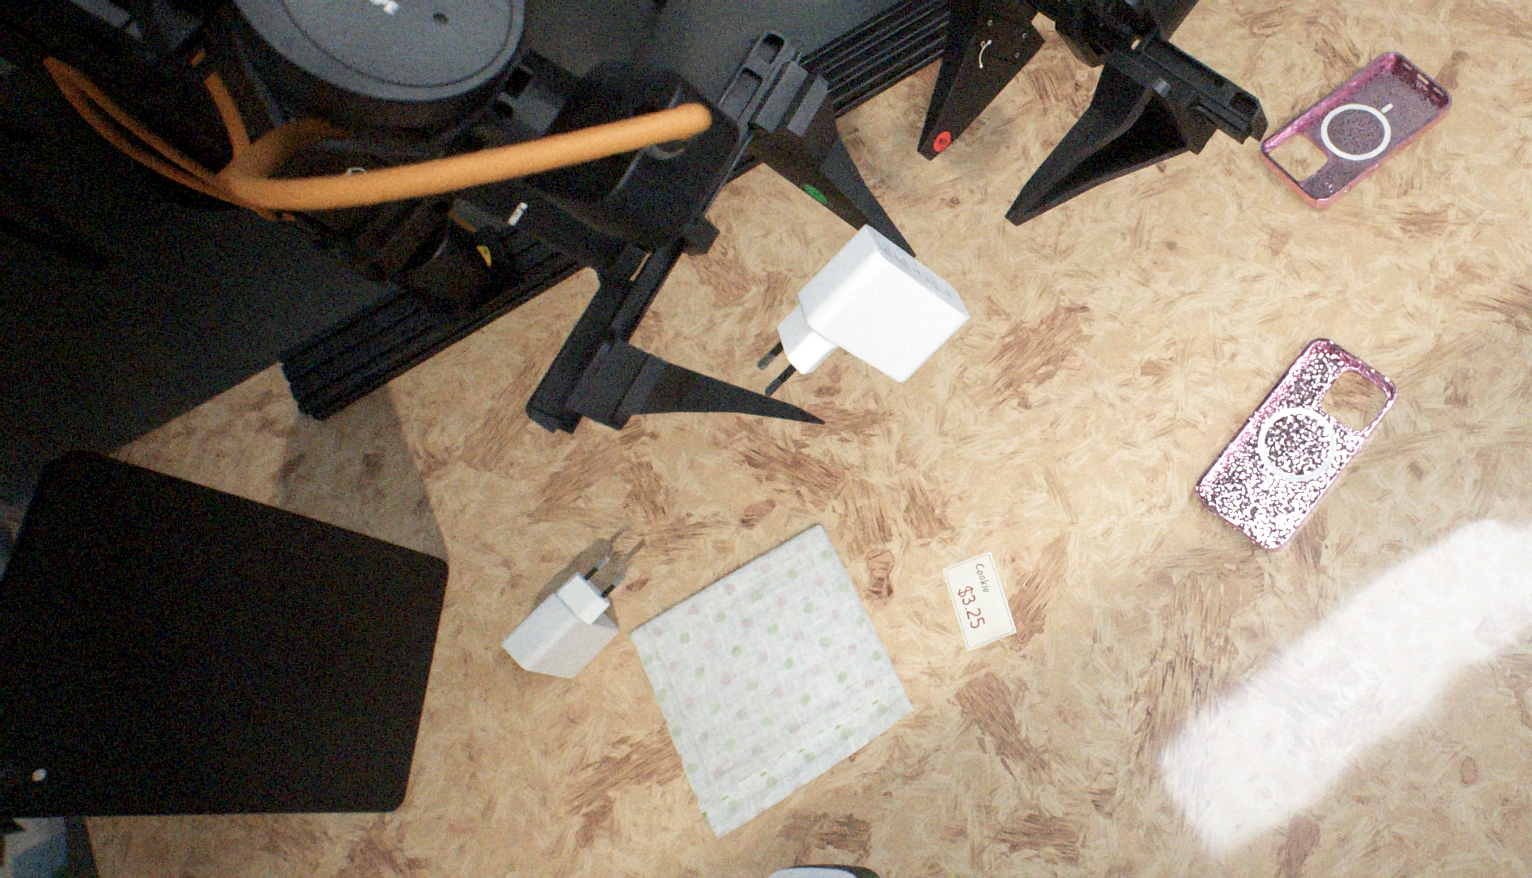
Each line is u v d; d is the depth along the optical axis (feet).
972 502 2.413
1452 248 2.573
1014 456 2.449
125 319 6.262
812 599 2.338
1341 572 2.287
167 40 0.962
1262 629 2.253
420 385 2.644
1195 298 2.573
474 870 2.185
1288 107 2.772
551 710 2.301
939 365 2.556
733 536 2.425
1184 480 2.395
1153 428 2.450
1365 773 2.125
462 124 1.068
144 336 6.206
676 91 0.969
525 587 2.416
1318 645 2.231
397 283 2.488
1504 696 2.162
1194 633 2.260
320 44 0.856
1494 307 2.503
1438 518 2.317
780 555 2.373
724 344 2.624
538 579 2.421
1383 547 2.301
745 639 2.314
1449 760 2.123
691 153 0.994
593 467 2.520
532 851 2.190
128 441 5.940
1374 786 2.115
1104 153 1.435
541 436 2.563
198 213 6.530
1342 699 2.184
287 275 6.303
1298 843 2.084
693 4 6.908
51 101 6.964
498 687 2.330
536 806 2.224
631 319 1.253
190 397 6.023
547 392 1.204
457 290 2.555
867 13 6.764
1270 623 2.256
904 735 2.223
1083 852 2.108
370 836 2.228
